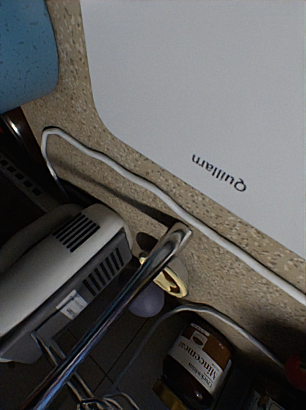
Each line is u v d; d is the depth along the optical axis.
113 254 0.243
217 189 0.102
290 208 0.083
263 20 0.055
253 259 0.141
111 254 0.240
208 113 0.081
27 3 0.116
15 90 0.140
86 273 0.219
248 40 0.059
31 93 0.154
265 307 0.172
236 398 0.316
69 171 0.283
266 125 0.070
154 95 0.092
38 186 0.489
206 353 0.263
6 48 0.118
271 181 0.081
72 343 0.349
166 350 0.348
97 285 0.245
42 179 0.446
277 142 0.071
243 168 0.085
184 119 0.090
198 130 0.088
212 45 0.066
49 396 0.113
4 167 0.522
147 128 0.108
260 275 0.151
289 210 0.084
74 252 0.222
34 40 0.127
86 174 0.250
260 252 0.136
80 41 0.126
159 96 0.091
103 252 0.231
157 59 0.081
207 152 0.092
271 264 0.136
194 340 0.275
